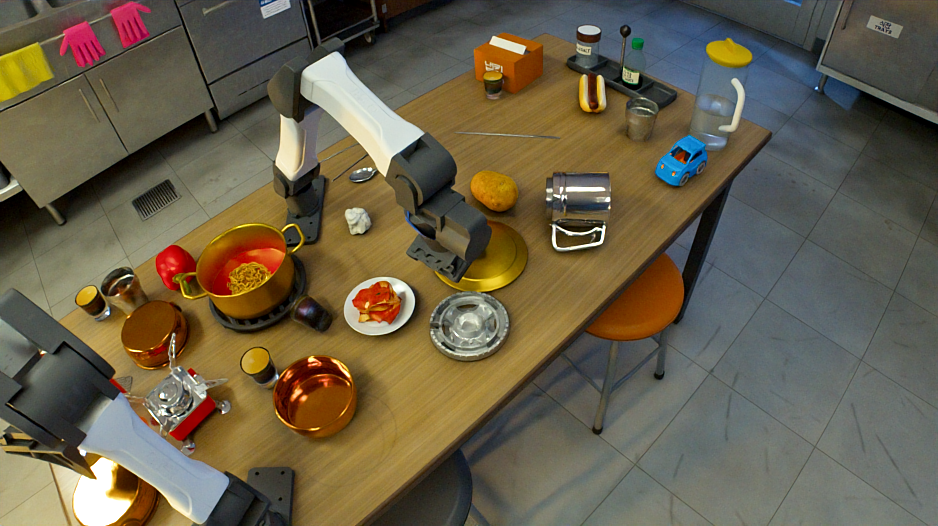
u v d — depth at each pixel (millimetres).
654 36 3144
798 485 1369
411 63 3011
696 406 1568
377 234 1050
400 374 843
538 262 984
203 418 772
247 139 2612
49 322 410
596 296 927
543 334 882
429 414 796
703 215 1424
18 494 1416
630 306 1258
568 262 981
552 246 994
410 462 746
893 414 1478
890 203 2109
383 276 979
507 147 1212
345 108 696
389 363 858
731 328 1745
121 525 639
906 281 1822
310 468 741
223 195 2329
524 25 3280
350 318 899
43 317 408
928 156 2323
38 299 1962
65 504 693
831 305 1776
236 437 774
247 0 2386
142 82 2208
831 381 1578
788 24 3057
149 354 831
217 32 2366
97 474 678
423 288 956
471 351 857
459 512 964
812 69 2884
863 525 1272
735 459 1443
